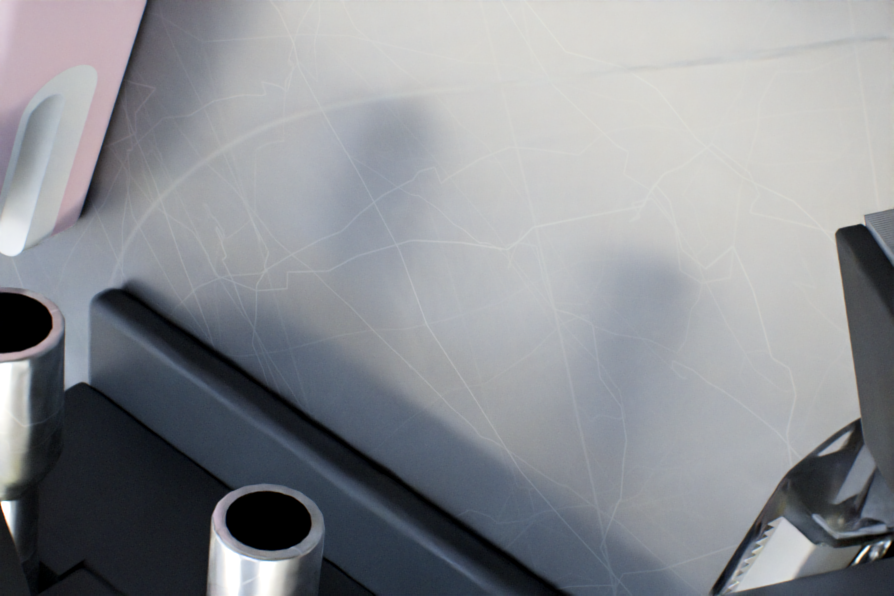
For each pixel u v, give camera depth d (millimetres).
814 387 225
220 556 233
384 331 270
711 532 245
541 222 243
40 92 269
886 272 124
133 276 303
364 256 266
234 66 268
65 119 279
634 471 249
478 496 271
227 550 231
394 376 272
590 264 240
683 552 249
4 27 253
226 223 283
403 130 252
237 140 274
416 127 250
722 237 225
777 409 230
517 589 266
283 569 231
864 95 205
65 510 290
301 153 266
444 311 260
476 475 269
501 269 250
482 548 271
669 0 217
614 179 232
